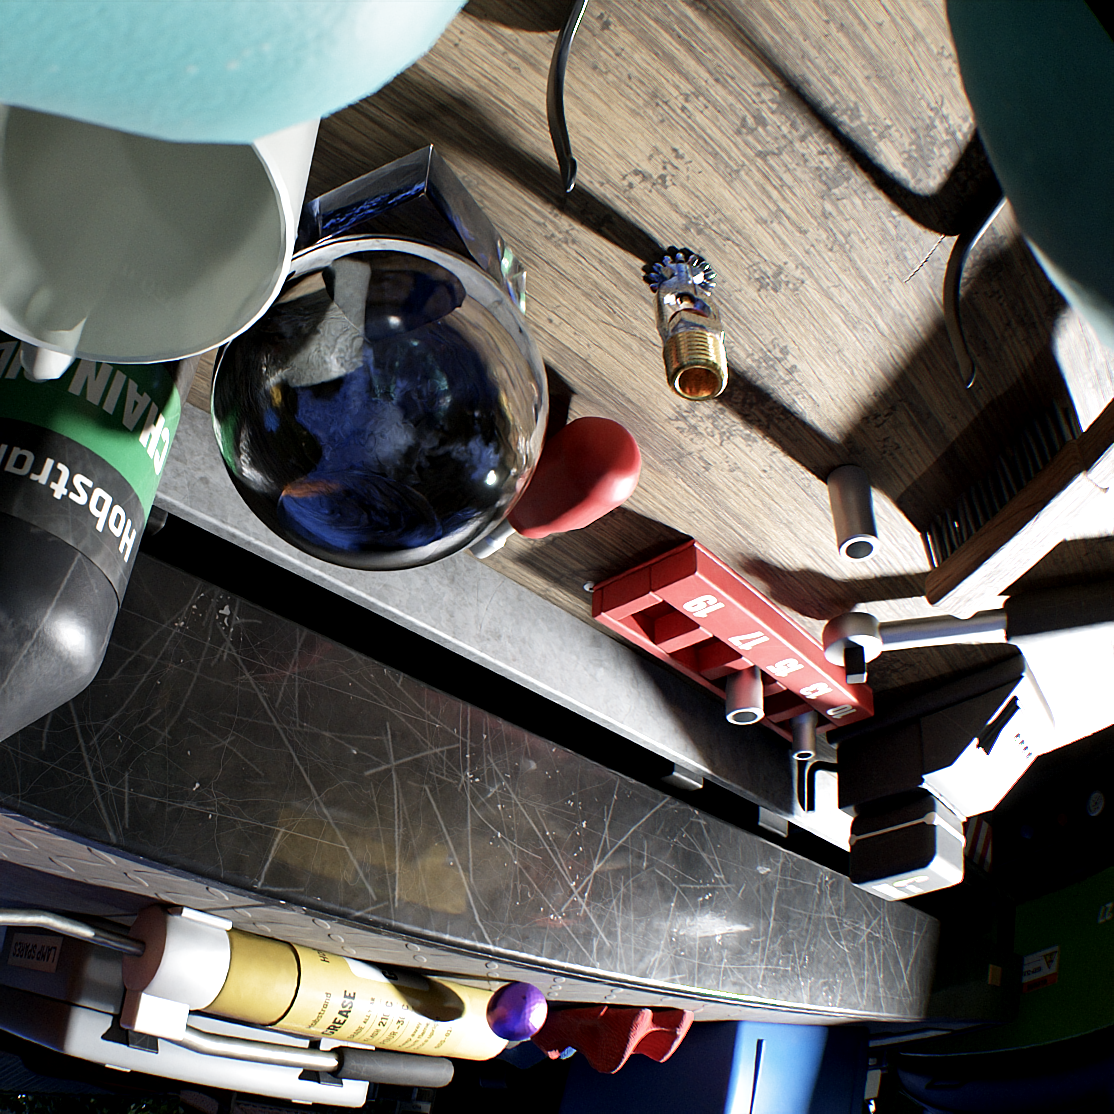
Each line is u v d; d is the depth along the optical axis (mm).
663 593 433
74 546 260
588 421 346
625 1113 788
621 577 459
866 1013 616
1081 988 1026
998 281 232
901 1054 1585
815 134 219
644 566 446
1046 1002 1119
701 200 259
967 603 340
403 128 265
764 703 533
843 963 605
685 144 242
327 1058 554
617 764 694
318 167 286
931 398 296
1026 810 1510
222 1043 518
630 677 518
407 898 404
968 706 457
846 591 427
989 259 226
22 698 258
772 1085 721
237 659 396
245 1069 682
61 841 421
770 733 592
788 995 548
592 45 220
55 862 480
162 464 310
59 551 257
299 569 418
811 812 593
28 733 338
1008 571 310
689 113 231
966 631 391
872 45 179
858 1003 609
